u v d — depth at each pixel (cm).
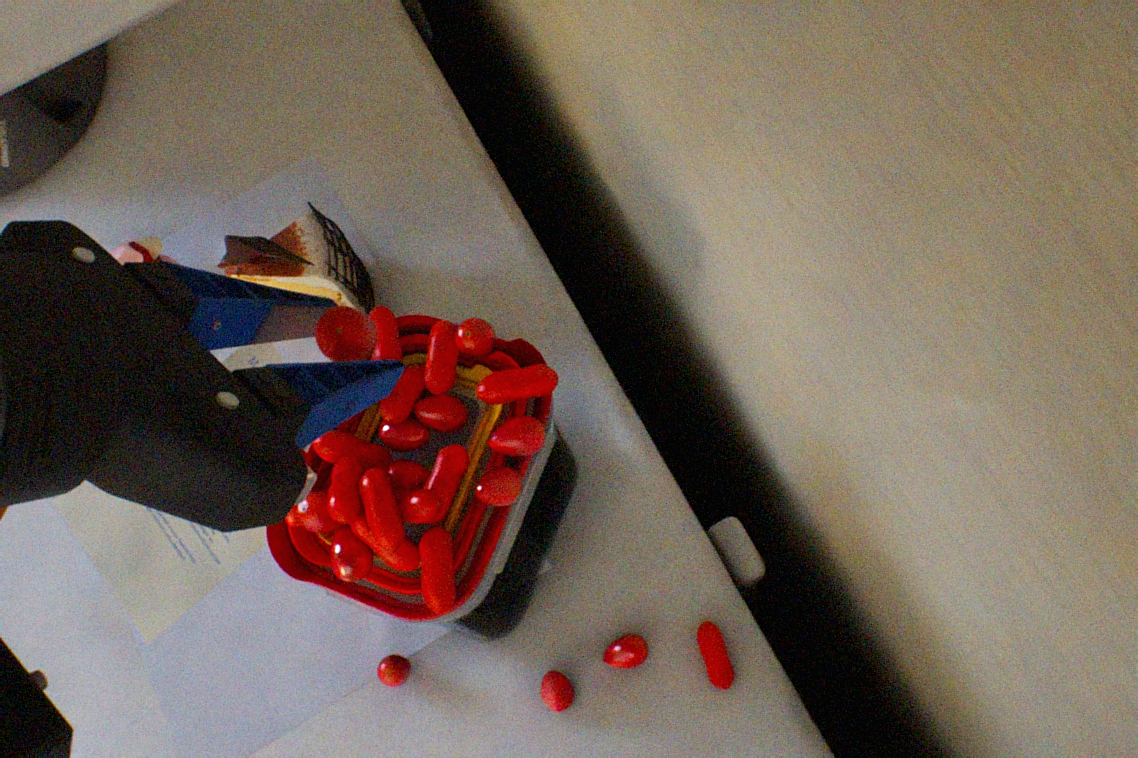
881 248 38.8
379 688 77.4
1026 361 32.3
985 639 52.2
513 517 61.6
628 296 116.5
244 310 33.2
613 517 79.3
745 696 73.9
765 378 70.0
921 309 38.2
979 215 30.4
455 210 89.8
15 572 84.3
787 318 56.7
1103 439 30.2
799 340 56.6
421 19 110.9
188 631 80.8
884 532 60.6
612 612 77.0
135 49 100.2
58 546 84.5
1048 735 50.5
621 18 57.5
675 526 78.5
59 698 80.4
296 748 76.8
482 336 61.0
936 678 67.4
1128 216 23.8
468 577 60.1
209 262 91.3
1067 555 37.1
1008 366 33.7
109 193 95.1
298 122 94.9
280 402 29.0
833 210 41.5
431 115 93.3
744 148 48.4
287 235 80.0
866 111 34.0
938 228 33.4
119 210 94.4
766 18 38.0
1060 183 25.7
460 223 89.3
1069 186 25.4
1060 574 38.6
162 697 79.3
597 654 76.2
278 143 94.5
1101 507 32.6
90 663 81.0
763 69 40.9
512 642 77.3
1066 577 38.2
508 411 63.5
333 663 78.5
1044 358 31.1
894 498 54.8
